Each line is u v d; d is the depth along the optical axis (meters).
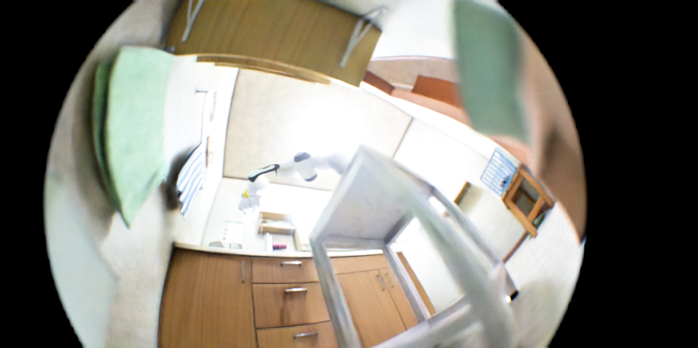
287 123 2.019
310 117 2.035
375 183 0.537
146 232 0.446
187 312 0.517
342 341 0.352
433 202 1.947
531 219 0.418
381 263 1.188
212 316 0.563
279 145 2.186
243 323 0.599
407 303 0.938
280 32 0.325
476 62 0.071
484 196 1.255
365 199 0.573
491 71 0.062
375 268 1.130
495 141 0.637
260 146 2.126
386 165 0.346
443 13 0.111
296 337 0.627
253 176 1.160
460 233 1.519
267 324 0.637
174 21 0.156
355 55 0.415
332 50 0.396
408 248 1.631
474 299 0.134
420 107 1.335
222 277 0.737
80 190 0.092
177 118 0.571
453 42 0.075
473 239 0.389
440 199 0.537
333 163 0.803
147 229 0.455
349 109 2.062
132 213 0.267
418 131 2.199
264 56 0.370
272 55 0.374
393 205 0.633
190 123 0.749
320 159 0.988
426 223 0.243
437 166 1.903
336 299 0.433
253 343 0.541
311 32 0.343
